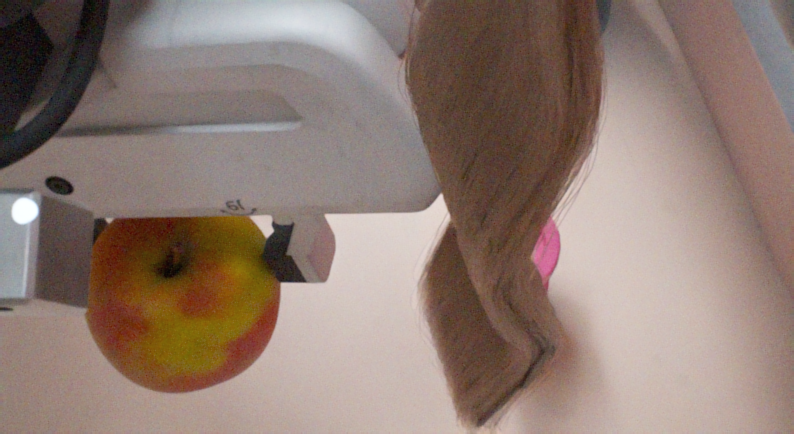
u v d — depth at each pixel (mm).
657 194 640
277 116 420
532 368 430
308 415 604
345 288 626
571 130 313
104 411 606
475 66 346
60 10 428
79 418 605
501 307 373
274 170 435
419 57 382
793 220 593
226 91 416
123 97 427
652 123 654
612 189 641
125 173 451
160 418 605
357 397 607
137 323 479
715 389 605
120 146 441
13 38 402
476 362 452
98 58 417
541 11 280
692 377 607
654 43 669
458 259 456
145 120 433
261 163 434
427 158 421
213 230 489
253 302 487
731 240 631
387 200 436
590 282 624
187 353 482
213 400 607
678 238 632
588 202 639
